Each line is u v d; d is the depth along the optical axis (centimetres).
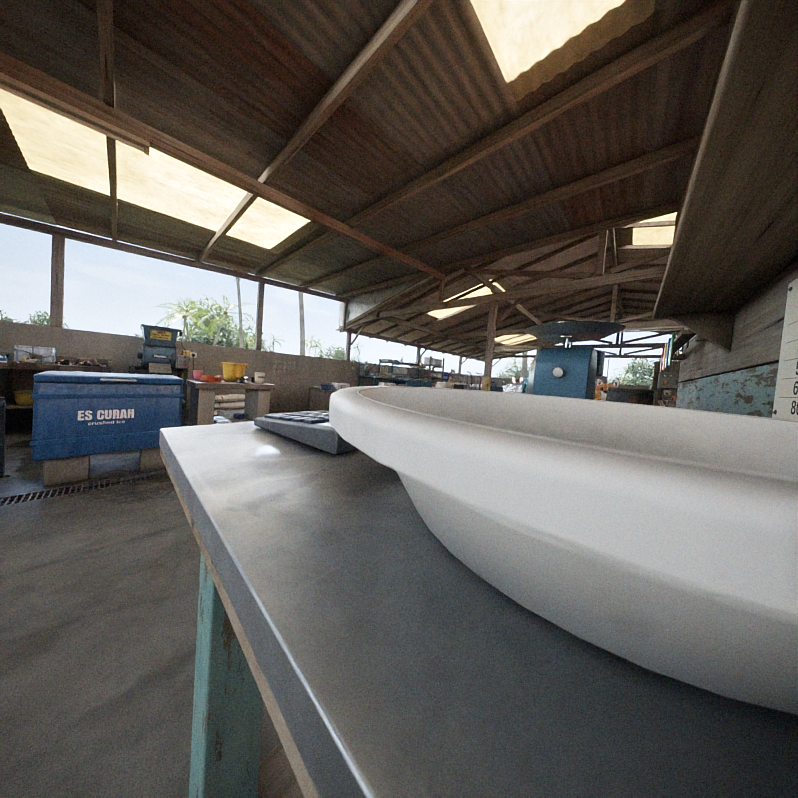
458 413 30.4
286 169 215.3
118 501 157.1
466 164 191.7
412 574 11.2
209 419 230.1
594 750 6.1
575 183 218.5
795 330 32.6
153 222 307.8
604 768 5.8
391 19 116.2
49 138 193.2
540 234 312.6
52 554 112.5
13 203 275.9
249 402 274.8
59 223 316.8
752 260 34.8
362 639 8.3
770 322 39.4
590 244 413.6
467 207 261.5
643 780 5.7
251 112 167.3
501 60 135.1
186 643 81.0
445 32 124.5
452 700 6.9
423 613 9.3
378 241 315.9
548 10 115.6
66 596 93.7
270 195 222.2
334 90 146.5
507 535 8.0
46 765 55.2
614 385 117.2
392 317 582.2
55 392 164.3
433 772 5.6
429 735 6.2
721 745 6.4
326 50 132.3
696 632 6.1
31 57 140.1
